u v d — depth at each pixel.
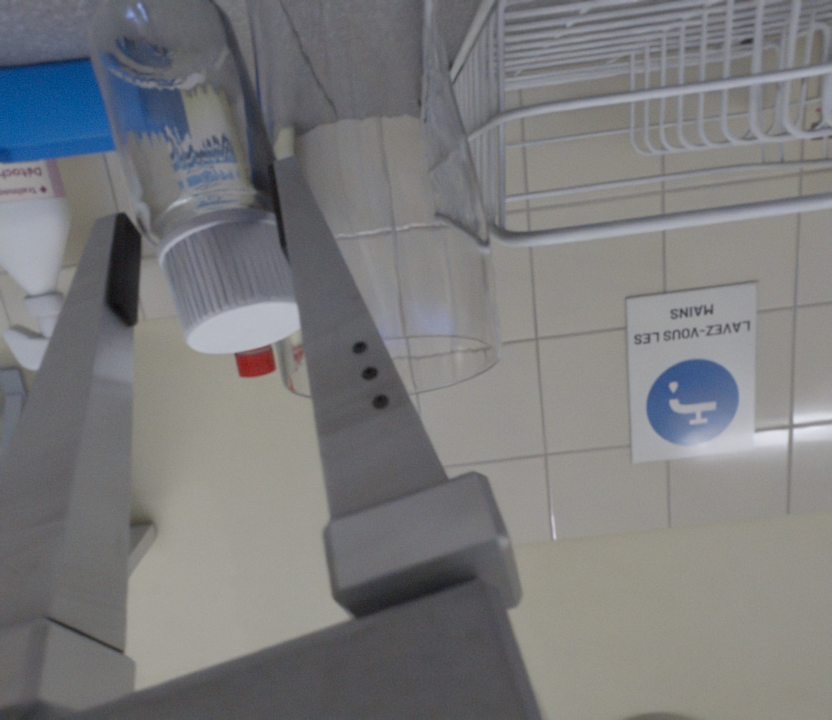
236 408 0.780
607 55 0.492
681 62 0.413
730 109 0.696
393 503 0.085
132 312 0.141
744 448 0.799
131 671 0.100
